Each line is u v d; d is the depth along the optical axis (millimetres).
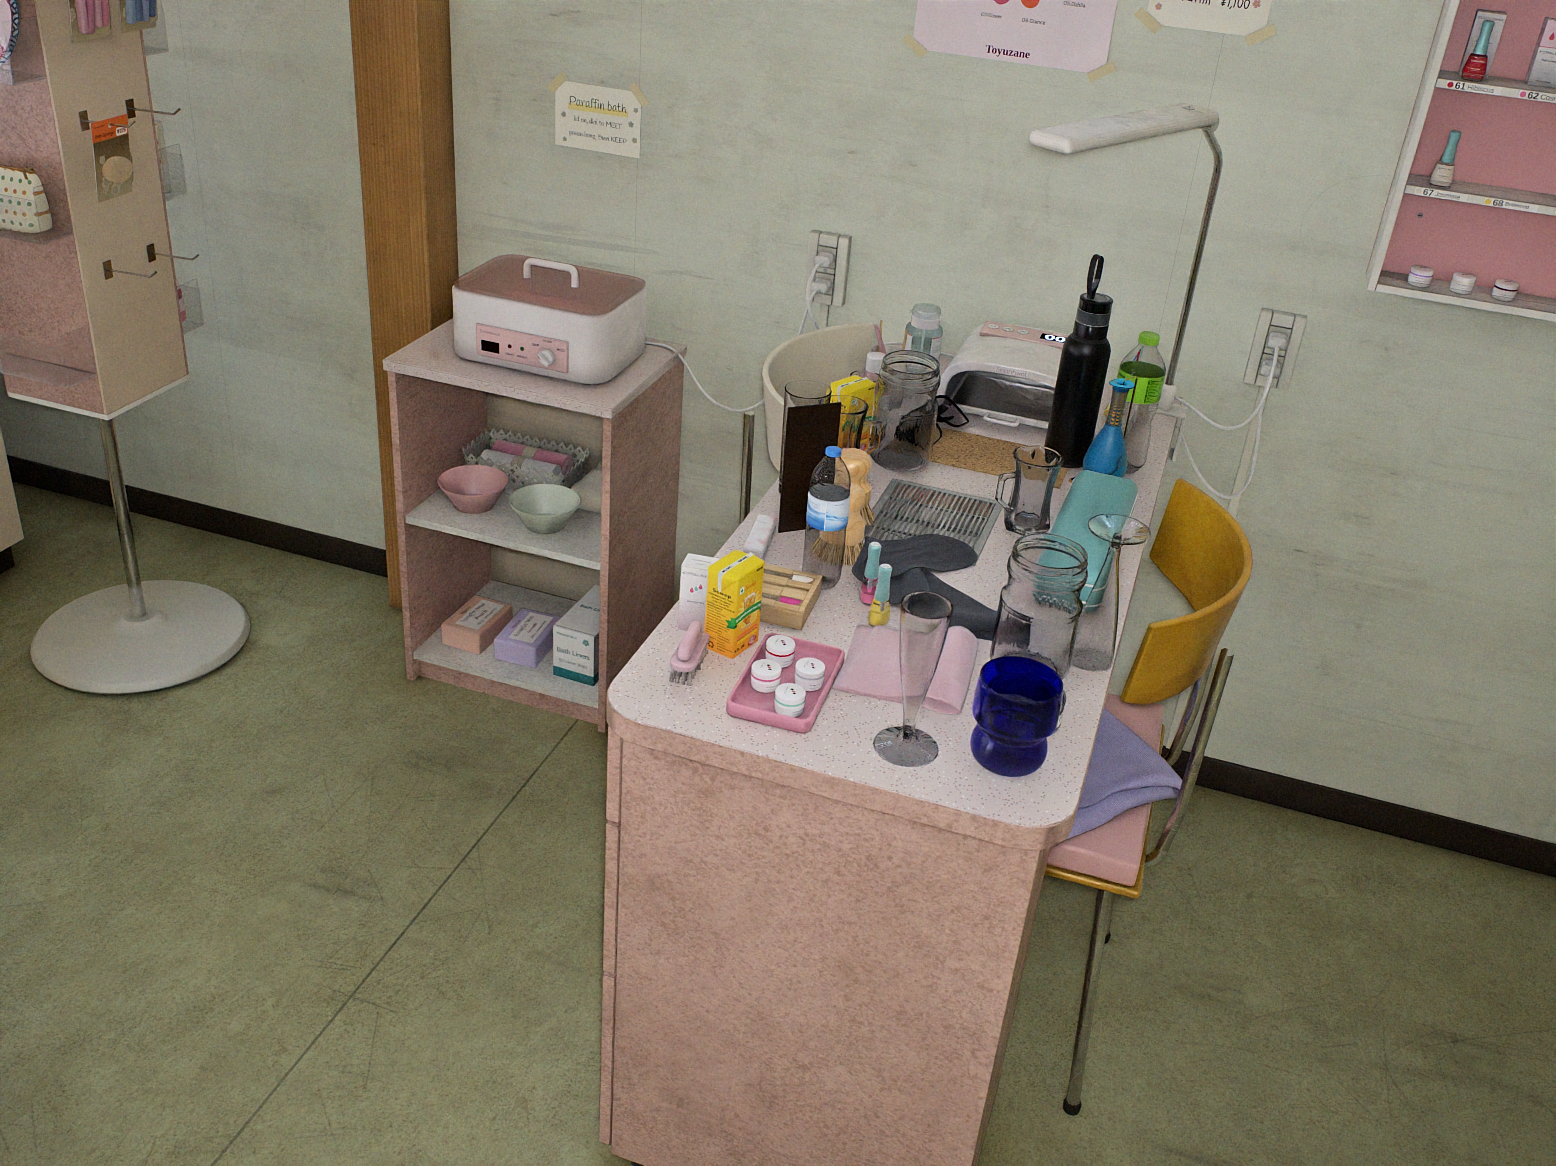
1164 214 2244
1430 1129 2030
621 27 2392
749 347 2582
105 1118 1882
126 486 3237
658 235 2541
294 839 2370
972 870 1455
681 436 2712
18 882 2239
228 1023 2032
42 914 2184
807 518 1699
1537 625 2346
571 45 2434
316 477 3052
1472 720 2456
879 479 2011
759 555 1762
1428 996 2255
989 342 2251
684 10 2345
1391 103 2072
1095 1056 2099
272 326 2909
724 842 1548
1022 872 1435
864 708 1528
